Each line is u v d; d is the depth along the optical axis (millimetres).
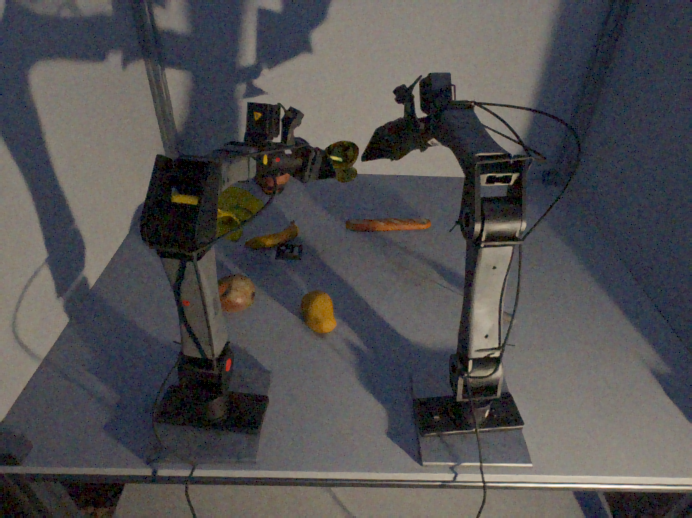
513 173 673
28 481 809
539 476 784
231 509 1246
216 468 773
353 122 1510
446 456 792
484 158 707
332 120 1506
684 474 795
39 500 850
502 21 1332
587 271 1231
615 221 1312
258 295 1110
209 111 1487
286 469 776
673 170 1085
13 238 843
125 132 1256
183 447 787
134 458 782
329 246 1277
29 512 878
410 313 1081
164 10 1313
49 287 950
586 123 1472
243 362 950
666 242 1102
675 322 1065
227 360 779
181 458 726
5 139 816
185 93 1453
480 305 741
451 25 1338
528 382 937
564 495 1308
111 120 1180
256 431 806
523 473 786
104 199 1157
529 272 1219
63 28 972
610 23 1299
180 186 630
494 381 777
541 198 1531
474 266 712
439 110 825
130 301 1078
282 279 1160
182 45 1369
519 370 960
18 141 849
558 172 1585
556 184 1603
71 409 850
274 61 1396
